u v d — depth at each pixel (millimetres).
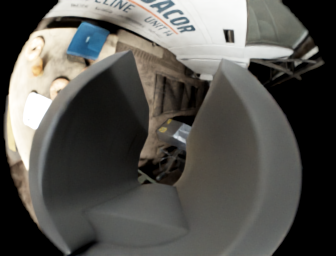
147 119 87
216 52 797
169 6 280
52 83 150
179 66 2131
